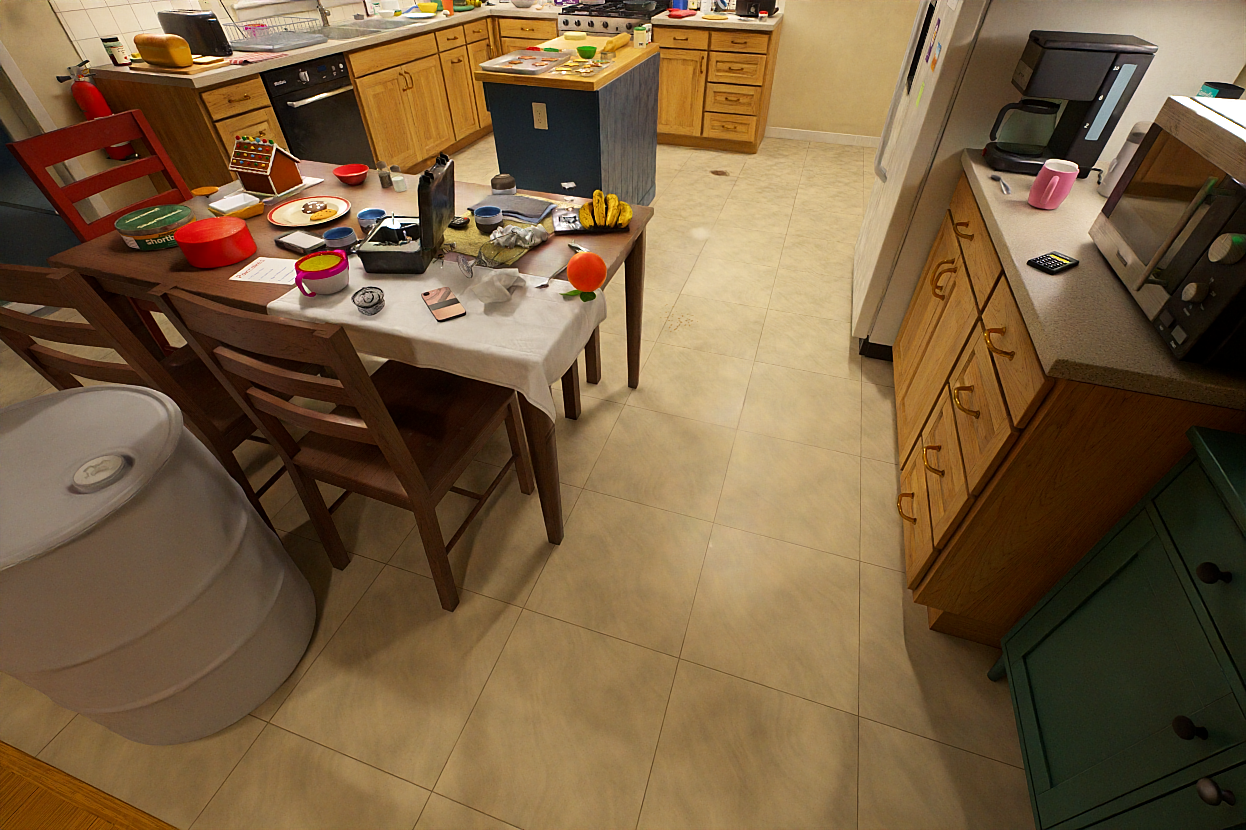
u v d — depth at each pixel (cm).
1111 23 153.6
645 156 342.8
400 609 154.3
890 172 229.9
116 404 109.4
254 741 129.4
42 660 95.7
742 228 346.7
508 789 122.7
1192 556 85.4
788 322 266.2
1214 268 86.8
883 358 243.5
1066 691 108.8
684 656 145.2
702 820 118.8
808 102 467.9
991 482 115.7
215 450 141.9
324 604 155.2
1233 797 71.0
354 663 143.1
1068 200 146.4
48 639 93.1
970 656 145.9
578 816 119.2
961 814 120.1
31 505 90.7
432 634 149.0
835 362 242.5
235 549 115.7
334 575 162.1
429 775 124.6
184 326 104.8
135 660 104.2
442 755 127.6
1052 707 112.0
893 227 205.5
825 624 152.2
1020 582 129.2
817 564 166.3
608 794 122.2
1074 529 114.7
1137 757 87.5
